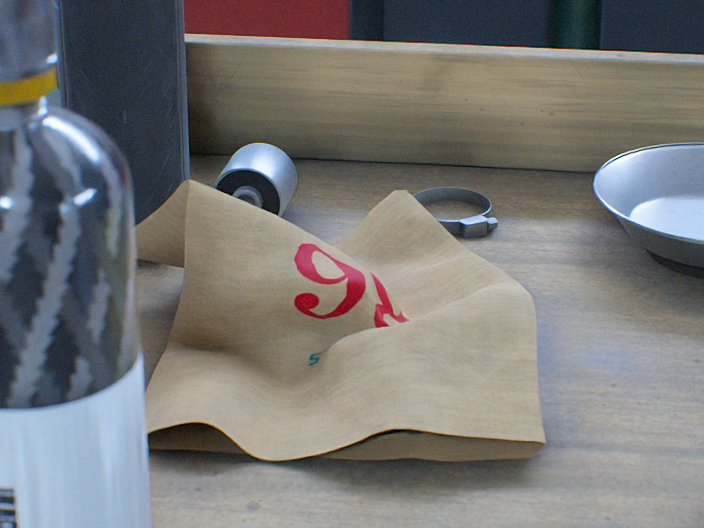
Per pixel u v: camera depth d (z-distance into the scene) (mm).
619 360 897
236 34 2722
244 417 825
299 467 801
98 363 503
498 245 1024
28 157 477
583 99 1104
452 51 1101
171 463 804
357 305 886
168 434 826
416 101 1117
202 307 881
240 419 821
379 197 1088
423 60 1104
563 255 1012
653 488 788
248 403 837
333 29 2702
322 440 806
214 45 1115
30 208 473
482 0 3348
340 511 769
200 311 882
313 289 875
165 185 985
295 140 1138
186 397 829
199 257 878
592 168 1124
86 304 492
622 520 764
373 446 817
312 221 1053
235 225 877
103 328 500
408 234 996
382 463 805
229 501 775
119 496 528
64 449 507
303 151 1141
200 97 1132
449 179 1115
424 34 3391
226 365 866
